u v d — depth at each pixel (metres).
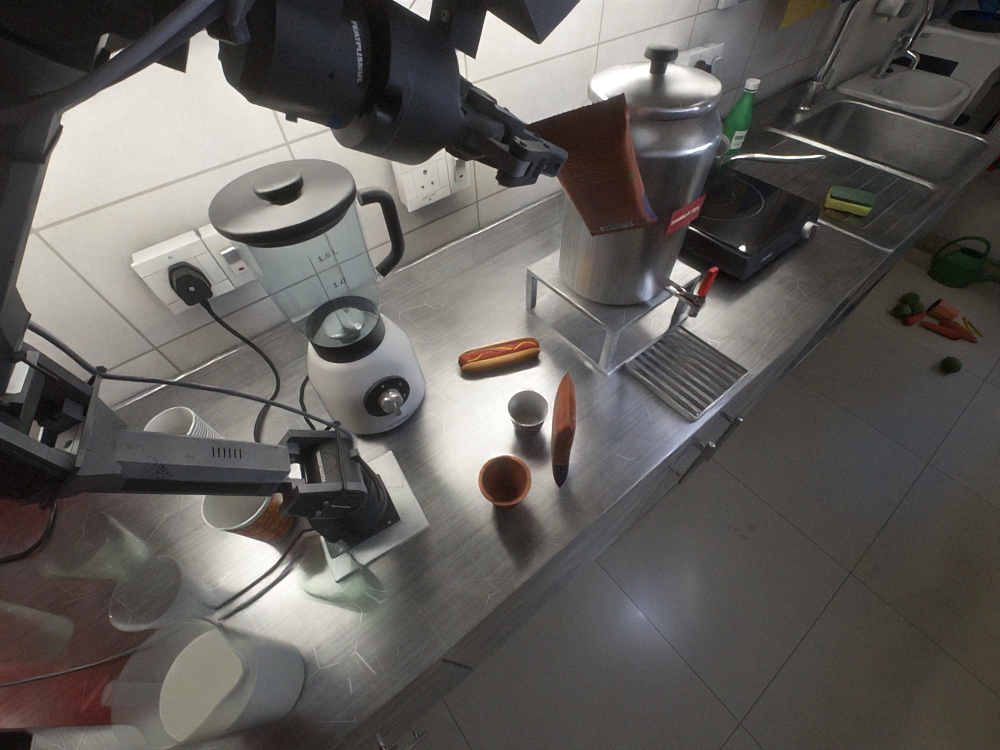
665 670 1.147
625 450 0.625
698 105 0.449
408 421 0.674
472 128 0.239
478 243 0.868
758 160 0.802
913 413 1.601
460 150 0.248
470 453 0.634
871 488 1.430
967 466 1.459
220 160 0.513
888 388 1.676
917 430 1.556
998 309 1.916
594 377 0.711
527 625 1.230
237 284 0.587
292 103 0.193
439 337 0.784
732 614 1.221
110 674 0.477
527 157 0.245
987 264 2.018
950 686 1.087
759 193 0.922
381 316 0.611
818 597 1.236
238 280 0.585
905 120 1.296
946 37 1.527
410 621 0.500
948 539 1.314
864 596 1.231
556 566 0.738
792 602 1.232
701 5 0.844
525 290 0.854
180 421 0.539
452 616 0.501
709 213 0.882
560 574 0.871
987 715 1.045
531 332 0.781
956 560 1.275
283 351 0.737
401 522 0.564
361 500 0.463
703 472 1.496
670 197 0.515
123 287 0.532
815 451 1.524
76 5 0.137
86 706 0.458
